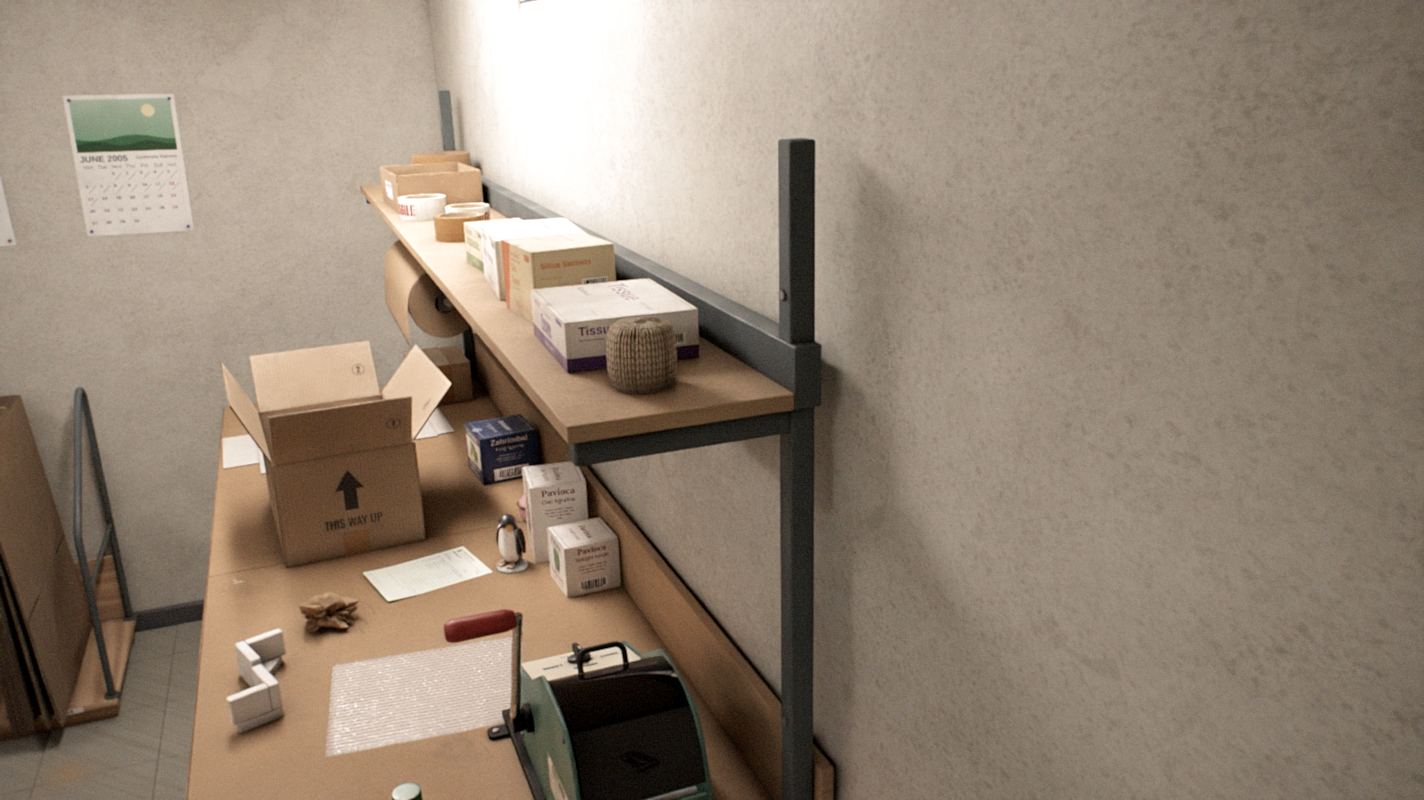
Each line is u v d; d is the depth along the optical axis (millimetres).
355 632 1936
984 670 1000
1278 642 683
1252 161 653
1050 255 836
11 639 2983
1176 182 710
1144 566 786
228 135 3441
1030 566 914
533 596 2048
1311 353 633
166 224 3441
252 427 2177
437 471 2683
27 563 3082
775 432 1174
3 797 2908
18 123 3227
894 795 1203
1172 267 723
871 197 1076
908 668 1135
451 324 2658
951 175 944
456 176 2603
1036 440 883
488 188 2645
